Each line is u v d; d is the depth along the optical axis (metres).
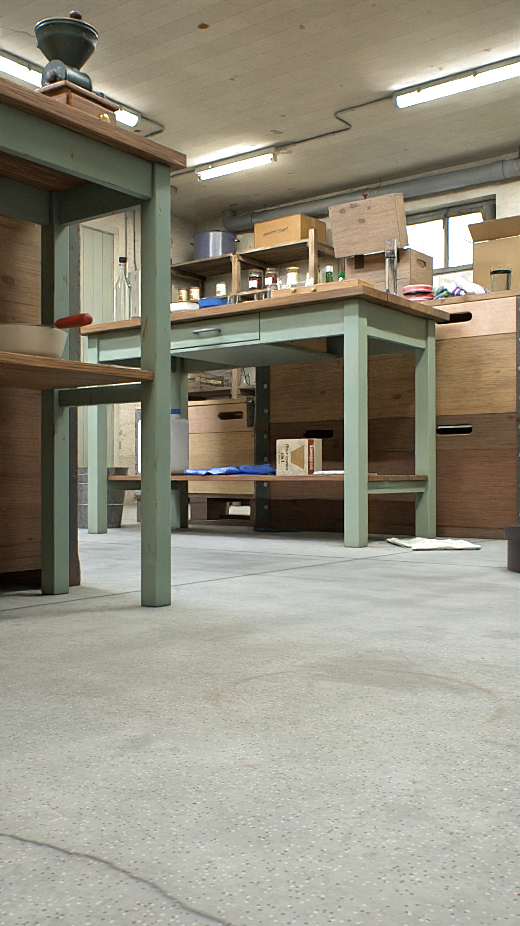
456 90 4.736
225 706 0.877
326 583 1.878
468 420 3.228
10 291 1.720
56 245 1.703
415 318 3.123
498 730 0.793
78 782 0.660
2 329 1.468
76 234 1.848
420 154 5.886
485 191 5.970
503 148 5.781
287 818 0.590
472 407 3.220
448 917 0.458
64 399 1.697
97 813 0.600
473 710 0.861
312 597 1.662
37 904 0.472
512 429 3.131
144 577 1.555
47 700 0.902
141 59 4.537
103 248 6.631
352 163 6.054
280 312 2.991
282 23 4.179
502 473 3.153
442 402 3.290
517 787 0.648
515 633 1.280
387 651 1.151
